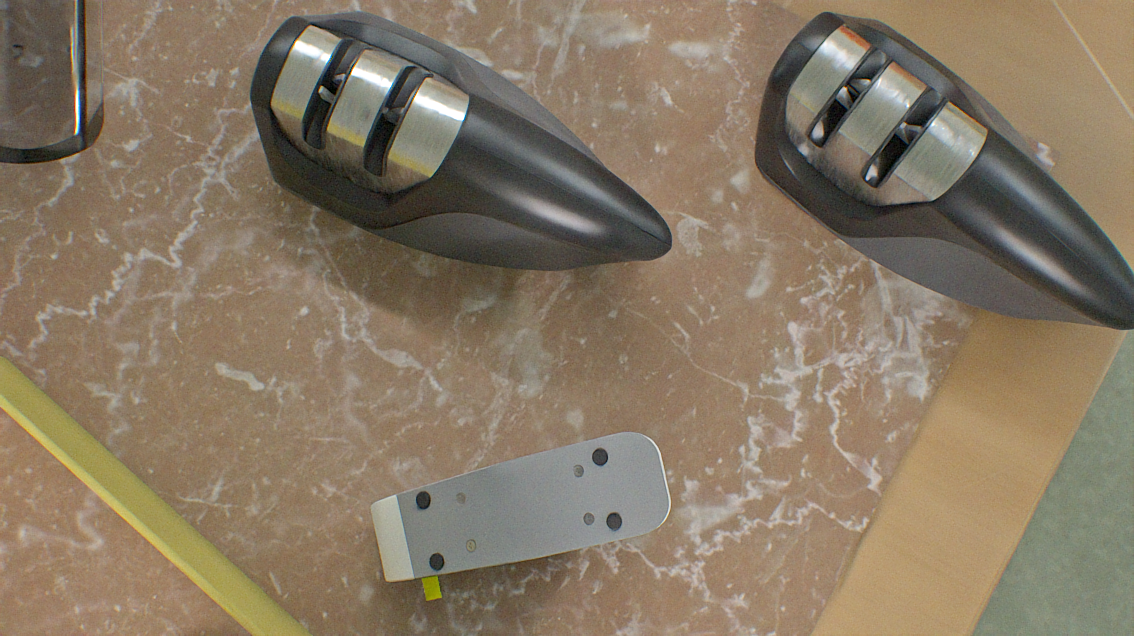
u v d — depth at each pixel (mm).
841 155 952
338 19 970
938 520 980
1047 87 994
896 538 979
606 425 981
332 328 984
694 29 994
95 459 916
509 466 900
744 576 976
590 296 985
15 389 912
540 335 984
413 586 976
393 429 981
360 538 977
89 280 986
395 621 974
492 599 975
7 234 988
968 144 928
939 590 977
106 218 988
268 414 982
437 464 980
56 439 875
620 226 937
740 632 974
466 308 985
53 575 976
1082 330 986
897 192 945
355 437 981
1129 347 1627
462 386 982
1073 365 985
